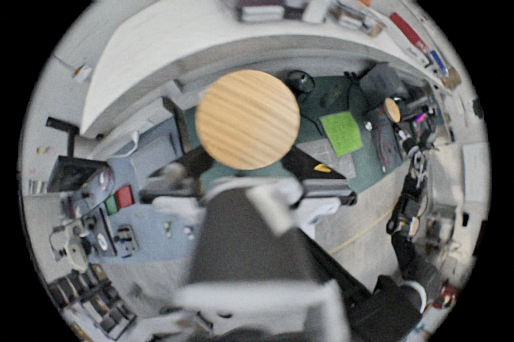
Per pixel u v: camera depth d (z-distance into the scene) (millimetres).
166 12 73
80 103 155
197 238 50
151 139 473
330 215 1262
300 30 77
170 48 73
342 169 492
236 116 129
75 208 437
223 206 57
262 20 73
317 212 93
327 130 490
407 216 241
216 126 131
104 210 455
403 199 253
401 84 318
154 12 72
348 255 1264
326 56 412
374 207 1284
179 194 90
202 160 142
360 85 496
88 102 68
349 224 1269
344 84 505
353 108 503
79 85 108
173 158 470
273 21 76
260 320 1216
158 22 73
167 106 425
